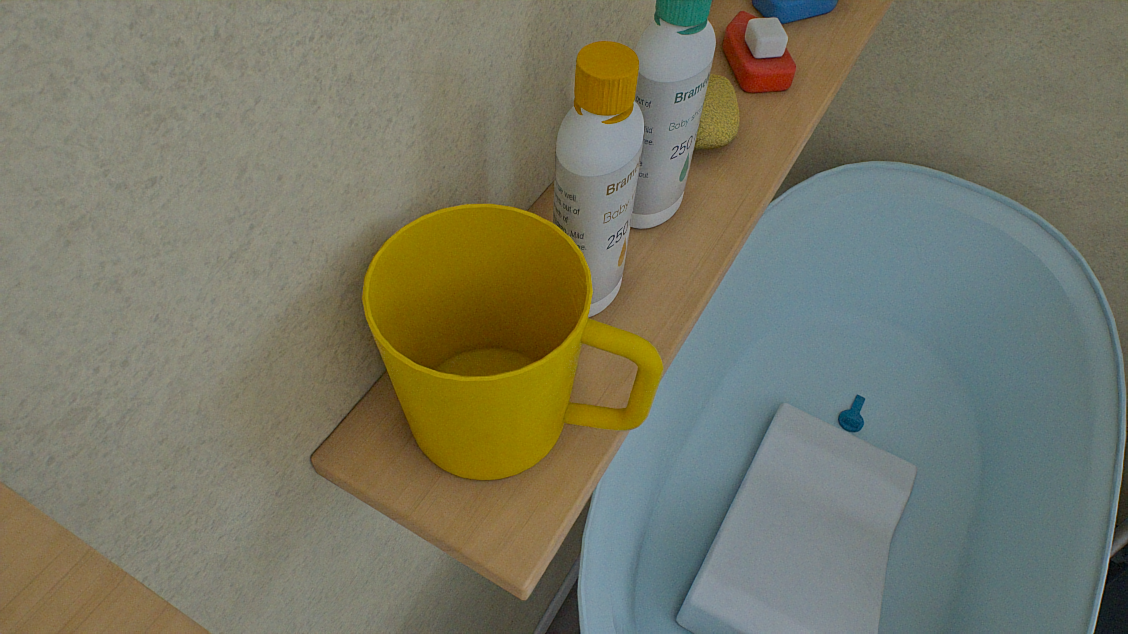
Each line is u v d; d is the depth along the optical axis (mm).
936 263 1032
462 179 449
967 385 1041
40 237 233
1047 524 789
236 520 394
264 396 369
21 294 235
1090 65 884
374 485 421
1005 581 799
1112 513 728
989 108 975
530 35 446
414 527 415
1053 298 930
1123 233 997
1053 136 959
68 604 186
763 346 1078
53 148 224
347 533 521
